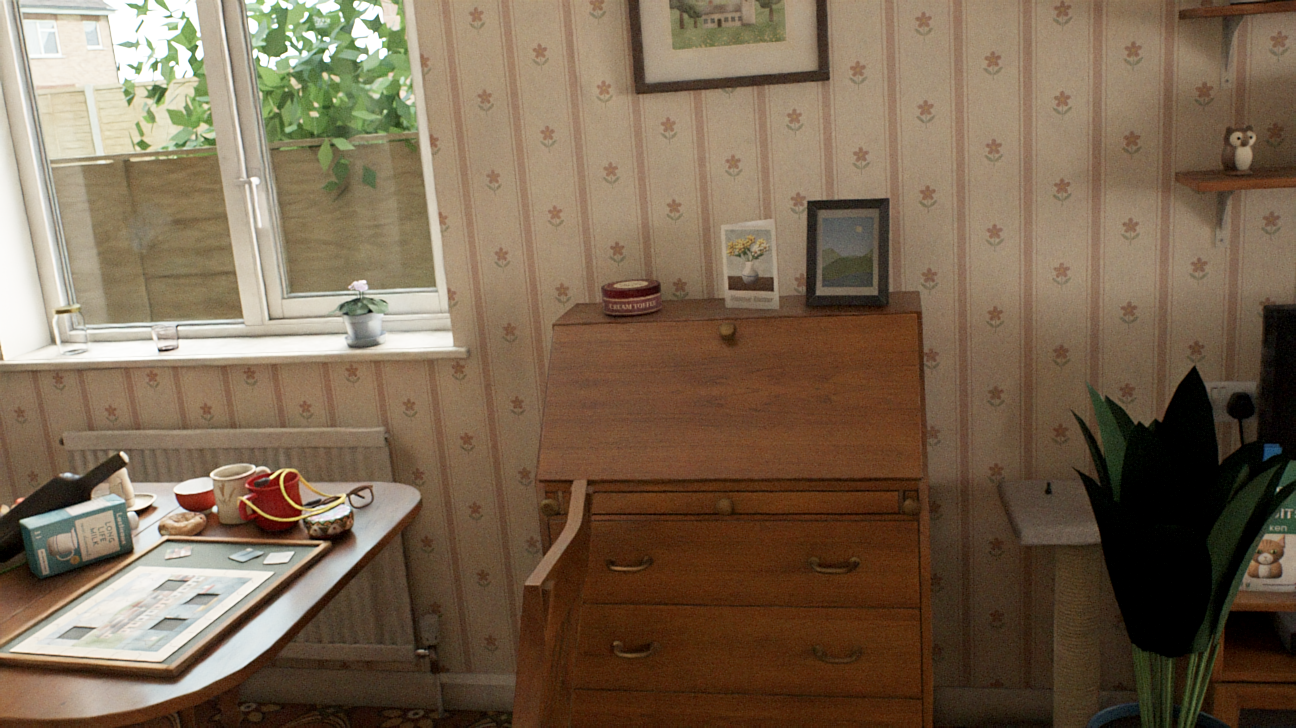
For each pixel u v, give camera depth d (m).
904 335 2.275
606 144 2.571
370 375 2.816
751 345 2.330
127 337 3.124
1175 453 1.459
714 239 2.578
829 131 2.475
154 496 2.407
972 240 2.474
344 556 2.066
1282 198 2.339
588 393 2.354
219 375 2.894
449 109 2.618
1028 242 2.453
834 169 2.492
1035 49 2.359
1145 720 1.462
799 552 2.243
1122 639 2.625
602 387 2.354
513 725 1.544
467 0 2.551
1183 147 2.351
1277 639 2.270
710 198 2.557
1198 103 2.326
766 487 2.227
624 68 2.523
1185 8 2.288
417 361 2.783
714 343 2.347
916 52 2.403
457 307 2.731
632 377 2.350
